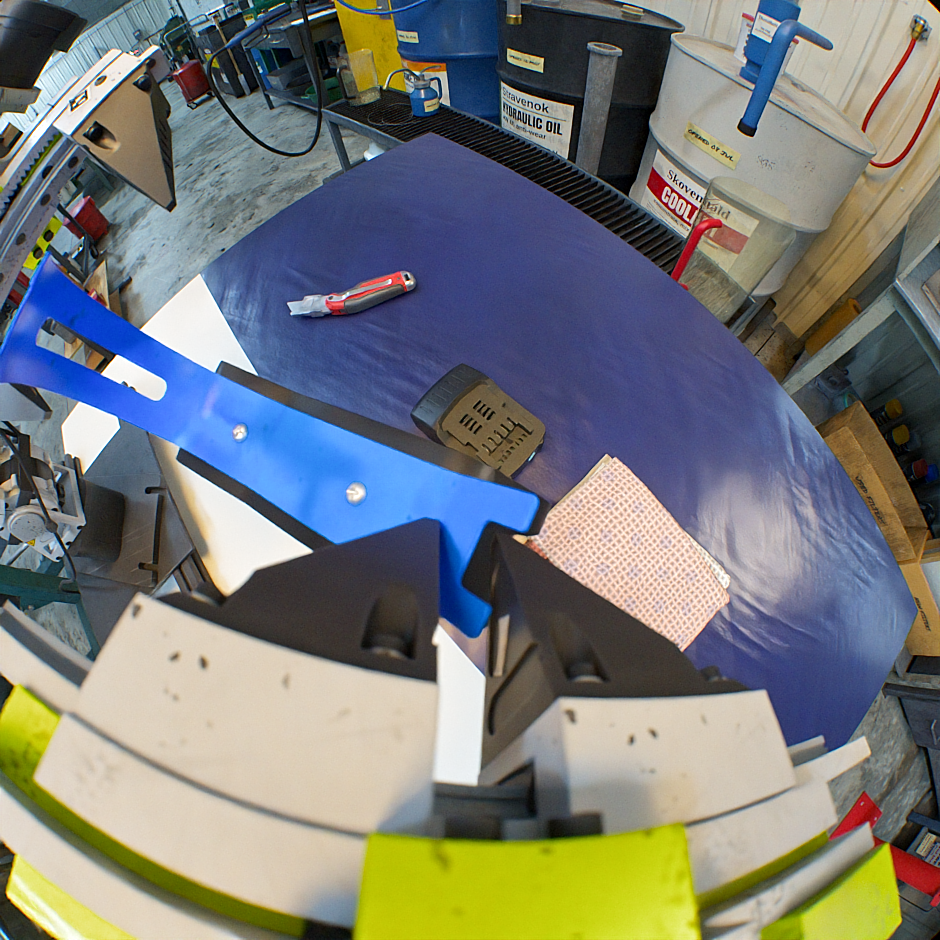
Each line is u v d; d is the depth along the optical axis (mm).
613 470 366
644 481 378
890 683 857
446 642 352
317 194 532
